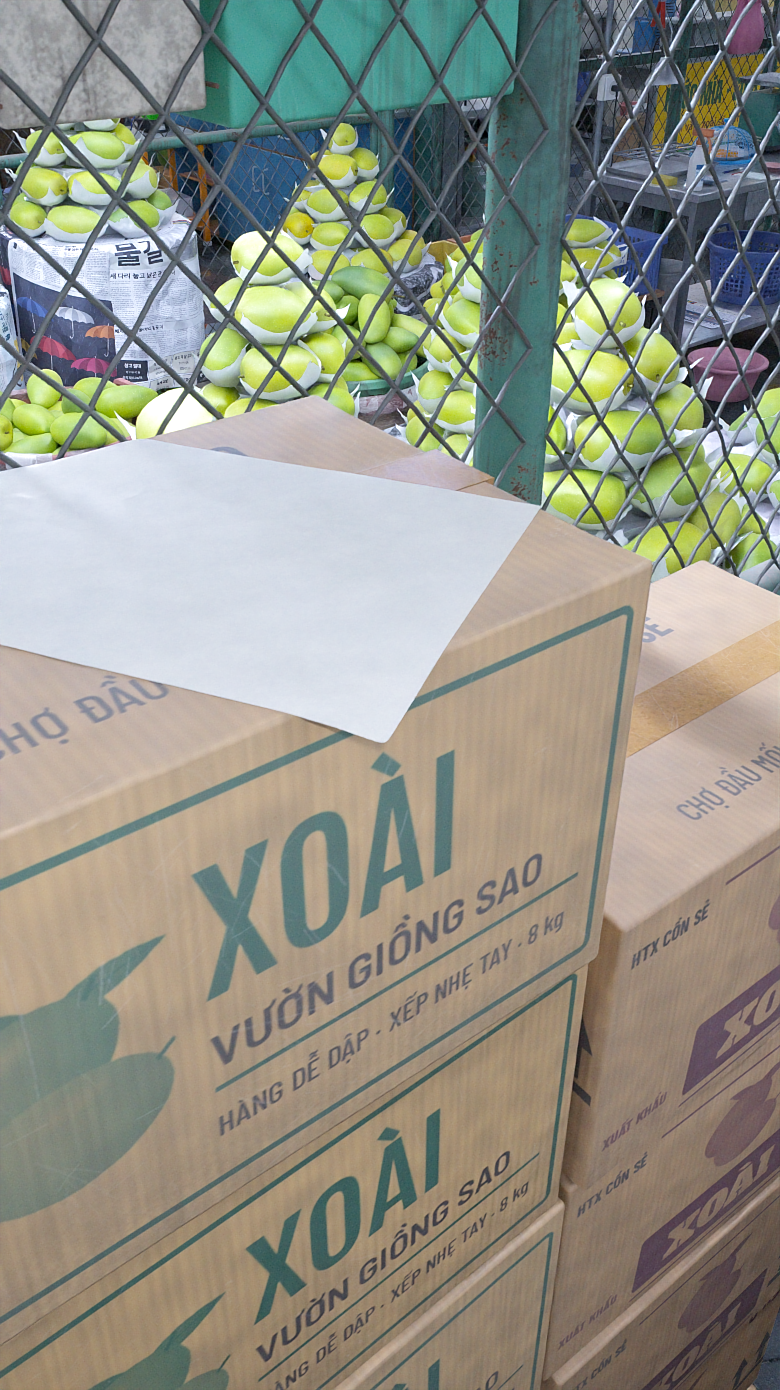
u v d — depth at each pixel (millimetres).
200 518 585
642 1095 849
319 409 710
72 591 524
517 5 771
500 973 633
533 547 564
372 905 533
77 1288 529
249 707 453
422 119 6402
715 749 868
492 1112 722
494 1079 706
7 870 401
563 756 578
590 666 559
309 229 4004
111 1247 530
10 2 585
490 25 753
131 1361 586
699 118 7691
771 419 2506
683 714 904
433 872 551
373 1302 729
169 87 651
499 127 828
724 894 788
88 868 422
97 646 488
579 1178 860
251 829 464
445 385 2693
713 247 5578
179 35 642
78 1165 489
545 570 545
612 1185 907
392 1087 619
